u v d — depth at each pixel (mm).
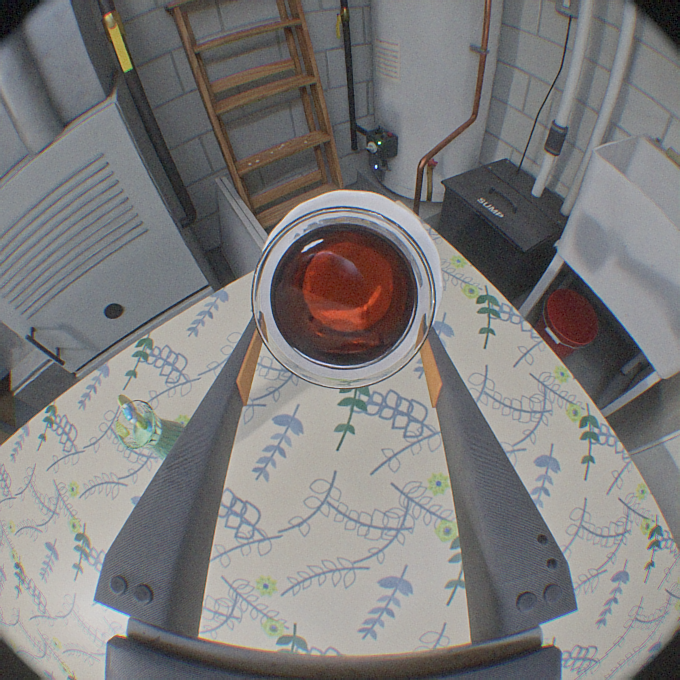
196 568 59
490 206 1038
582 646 232
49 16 171
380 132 1192
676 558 250
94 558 352
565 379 442
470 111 1011
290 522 386
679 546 408
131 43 635
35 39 189
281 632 311
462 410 89
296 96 1174
